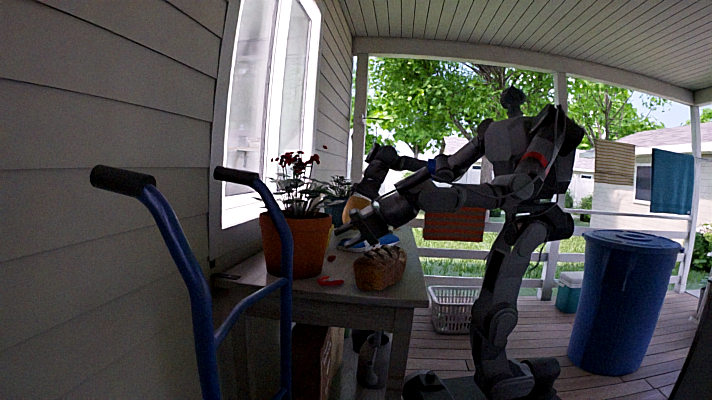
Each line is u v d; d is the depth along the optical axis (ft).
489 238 25.851
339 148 9.264
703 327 2.434
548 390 4.235
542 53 9.380
